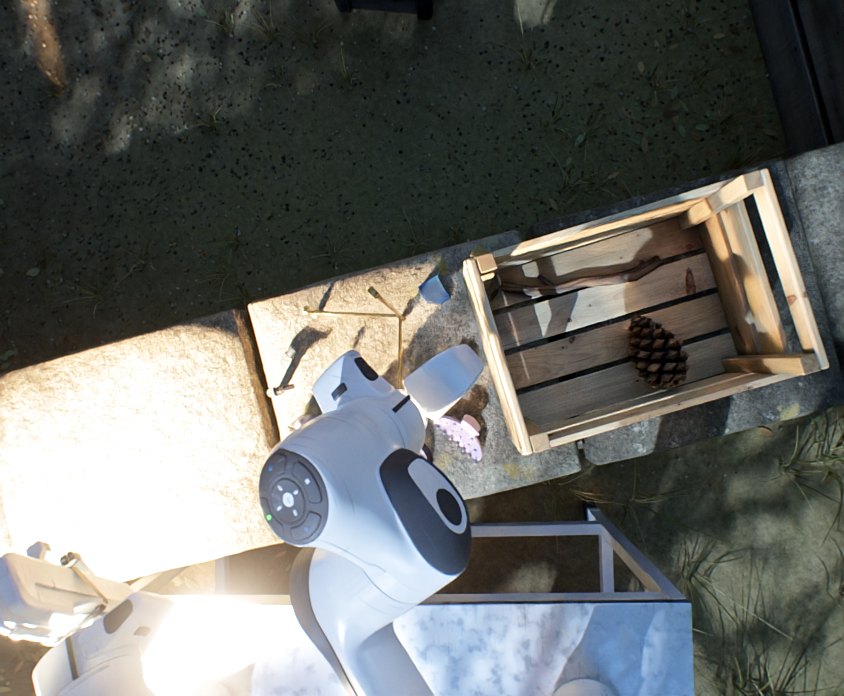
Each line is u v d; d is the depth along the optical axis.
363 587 0.364
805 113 1.388
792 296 0.622
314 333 0.843
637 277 0.782
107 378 0.867
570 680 0.886
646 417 0.673
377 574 0.354
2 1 1.643
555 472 0.817
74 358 0.870
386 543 0.344
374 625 0.385
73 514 0.870
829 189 0.789
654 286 0.797
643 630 0.878
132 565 0.863
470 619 0.897
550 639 0.888
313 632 0.388
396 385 0.834
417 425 0.464
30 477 0.876
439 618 0.901
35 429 0.875
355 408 0.426
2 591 0.468
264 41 1.573
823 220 0.790
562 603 0.889
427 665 0.902
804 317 0.613
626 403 0.783
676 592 0.913
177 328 0.859
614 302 0.801
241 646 0.925
